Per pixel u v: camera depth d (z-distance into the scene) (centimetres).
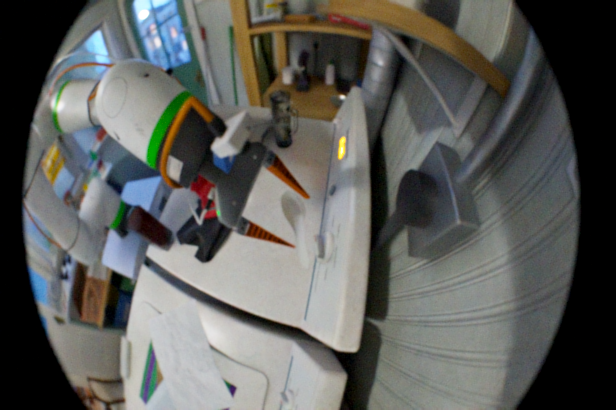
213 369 27.2
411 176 18.3
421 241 18.0
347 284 23.6
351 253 25.7
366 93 44.1
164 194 64.2
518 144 5.5
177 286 40.1
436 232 15.1
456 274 13.8
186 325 32.3
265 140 61.8
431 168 17.5
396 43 11.3
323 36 73.9
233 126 13.2
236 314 41.9
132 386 16.9
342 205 33.3
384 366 22.5
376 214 50.6
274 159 28.2
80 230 19.1
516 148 5.9
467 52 5.6
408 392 13.1
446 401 6.4
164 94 12.2
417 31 6.7
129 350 23.3
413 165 29.8
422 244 17.6
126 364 19.7
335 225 33.5
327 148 59.2
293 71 84.5
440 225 14.6
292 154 58.0
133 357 23.1
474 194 12.7
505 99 5.1
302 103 78.4
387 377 19.9
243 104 125.5
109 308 78.5
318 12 54.9
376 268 42.1
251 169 23.7
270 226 45.8
